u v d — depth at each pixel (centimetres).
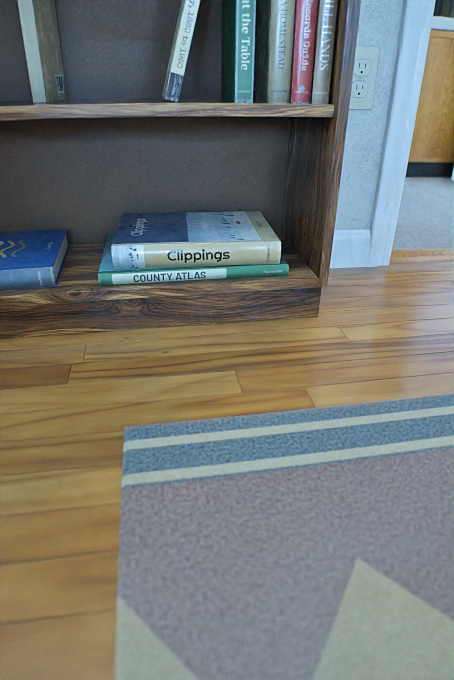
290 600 37.5
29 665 32.8
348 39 59.5
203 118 84.4
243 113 63.4
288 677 32.3
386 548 41.8
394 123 91.0
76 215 89.6
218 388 64.3
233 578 39.2
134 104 60.5
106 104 60.0
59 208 88.3
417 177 214.5
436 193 183.1
